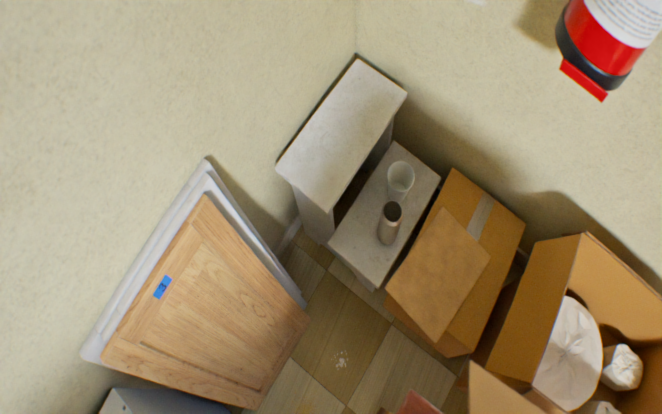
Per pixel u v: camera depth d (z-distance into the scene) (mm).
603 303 909
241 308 930
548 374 865
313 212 1135
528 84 797
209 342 862
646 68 552
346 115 1030
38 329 479
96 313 606
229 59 651
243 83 726
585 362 871
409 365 1275
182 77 565
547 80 750
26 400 496
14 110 325
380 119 1023
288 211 1298
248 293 944
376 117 1025
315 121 1026
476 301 1043
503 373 780
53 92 365
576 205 946
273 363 1214
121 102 474
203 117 664
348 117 1027
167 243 670
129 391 757
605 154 759
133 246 635
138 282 640
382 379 1263
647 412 748
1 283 386
